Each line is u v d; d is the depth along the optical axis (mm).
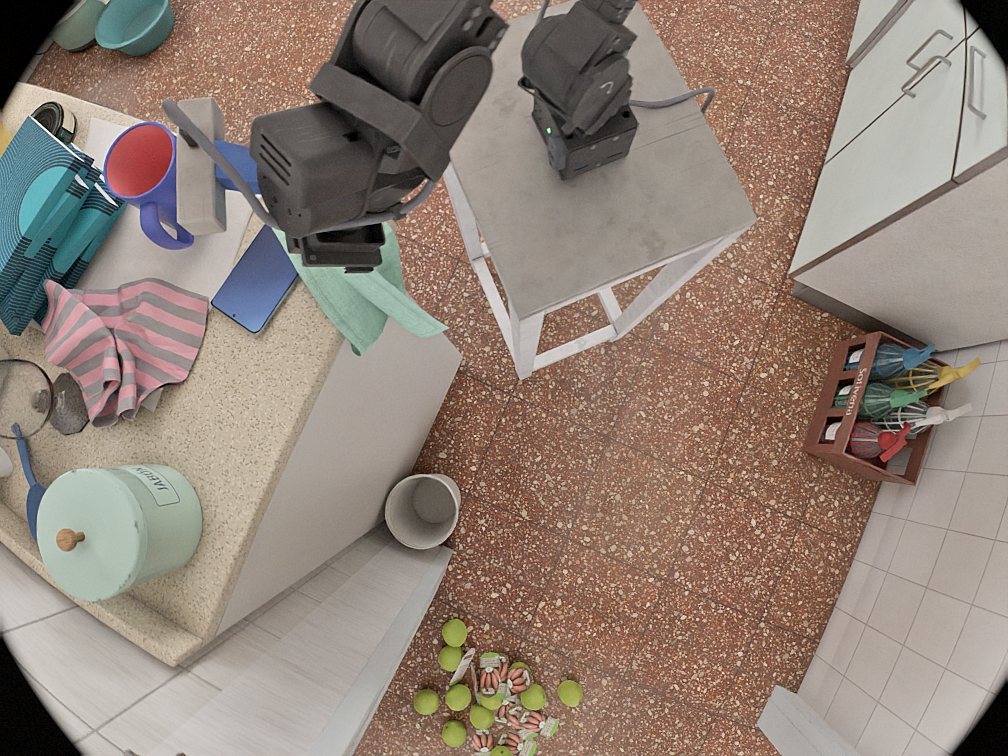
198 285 567
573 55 415
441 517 1395
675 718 1334
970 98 700
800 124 1510
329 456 706
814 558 1375
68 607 488
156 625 506
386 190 342
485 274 1329
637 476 1405
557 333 1449
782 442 1410
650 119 605
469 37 272
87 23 1454
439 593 1378
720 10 1555
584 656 1356
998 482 991
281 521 627
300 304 564
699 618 1363
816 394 1423
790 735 1177
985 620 869
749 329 1444
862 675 1138
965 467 1109
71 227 524
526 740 1332
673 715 1335
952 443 1182
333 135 287
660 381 1432
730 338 1442
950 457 1171
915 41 1031
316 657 647
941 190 796
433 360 1090
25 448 538
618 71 435
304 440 597
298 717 519
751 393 1425
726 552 1381
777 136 1506
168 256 572
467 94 295
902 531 1233
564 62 422
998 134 654
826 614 1358
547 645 1360
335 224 331
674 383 1431
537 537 1391
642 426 1419
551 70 431
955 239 887
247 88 1543
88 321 508
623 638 1360
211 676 514
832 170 1309
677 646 1356
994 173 690
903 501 1276
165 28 1533
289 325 562
